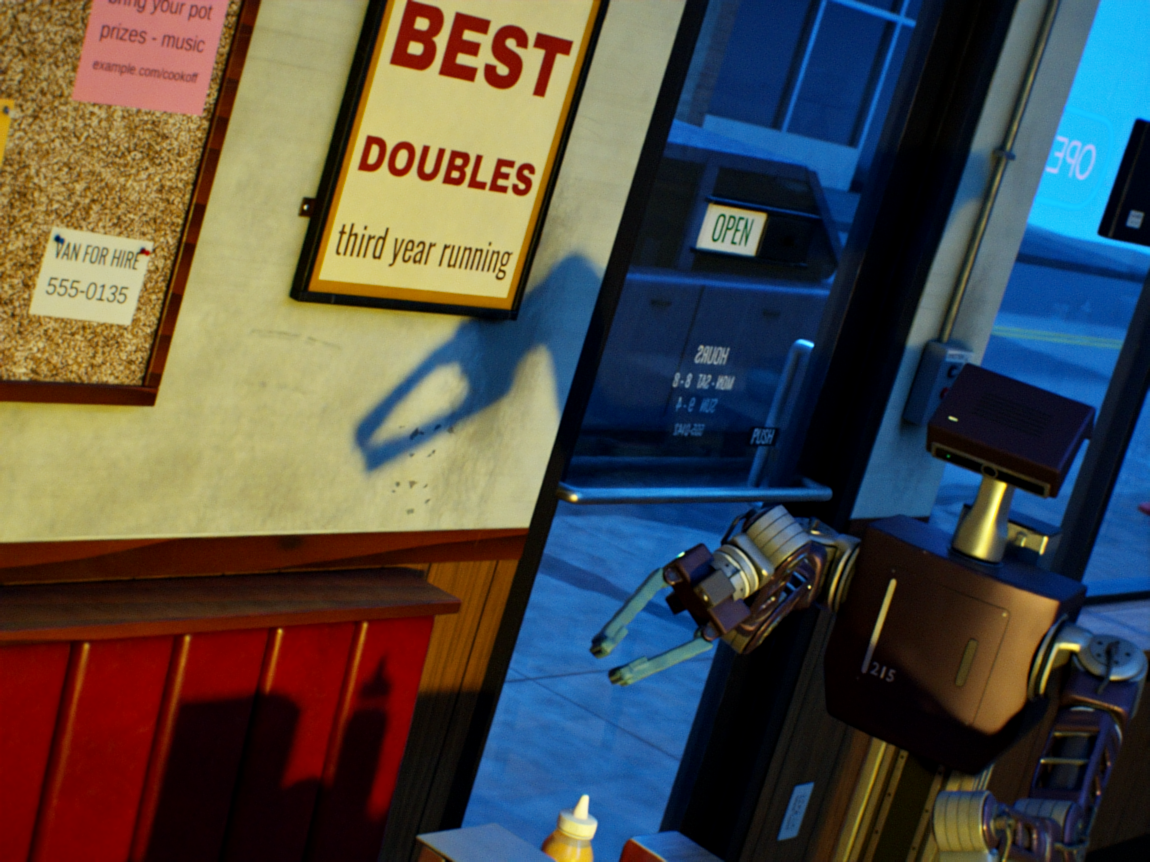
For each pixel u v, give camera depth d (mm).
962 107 4008
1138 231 4537
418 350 3080
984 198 4151
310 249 2829
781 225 3779
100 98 2493
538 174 3124
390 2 2789
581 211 3249
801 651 4224
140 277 2628
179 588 2829
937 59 3973
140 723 2756
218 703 2854
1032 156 4236
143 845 2825
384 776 3161
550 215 3198
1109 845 5869
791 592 3046
